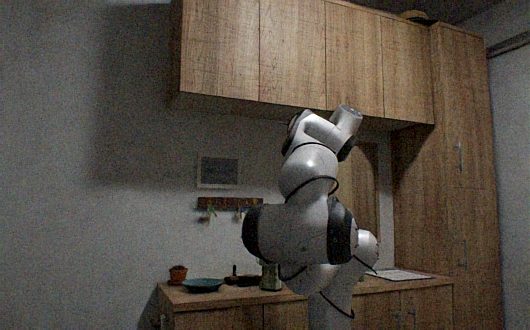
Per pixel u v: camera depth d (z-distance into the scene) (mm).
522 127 1949
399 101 1784
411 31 1871
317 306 949
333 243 641
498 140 2073
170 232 1617
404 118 1784
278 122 1889
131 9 1658
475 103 1912
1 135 1402
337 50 1672
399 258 2035
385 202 2101
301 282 722
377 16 1791
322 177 702
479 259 1797
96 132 1544
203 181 1688
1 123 1407
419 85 1849
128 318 1510
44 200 1438
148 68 1659
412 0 2140
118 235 1533
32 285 1387
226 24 1469
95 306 1467
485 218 1846
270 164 1844
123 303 1510
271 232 675
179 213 1641
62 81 1512
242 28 1495
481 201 1847
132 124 1605
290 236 665
